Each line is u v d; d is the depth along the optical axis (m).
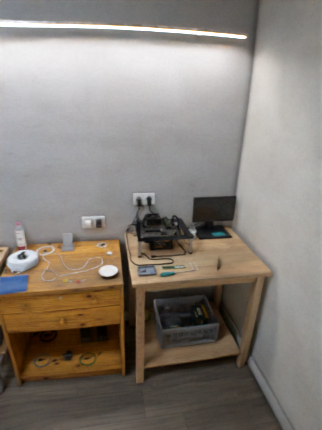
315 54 1.218
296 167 1.406
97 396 1.694
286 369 1.512
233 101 1.829
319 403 1.272
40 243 1.951
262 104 1.684
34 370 1.755
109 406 1.636
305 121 1.323
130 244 1.859
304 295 1.372
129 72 1.662
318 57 1.202
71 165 1.796
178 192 1.992
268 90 1.614
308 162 1.319
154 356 1.833
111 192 1.906
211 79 1.756
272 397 1.622
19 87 1.588
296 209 1.419
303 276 1.379
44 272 1.635
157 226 1.848
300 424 1.413
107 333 1.996
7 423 1.535
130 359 1.966
